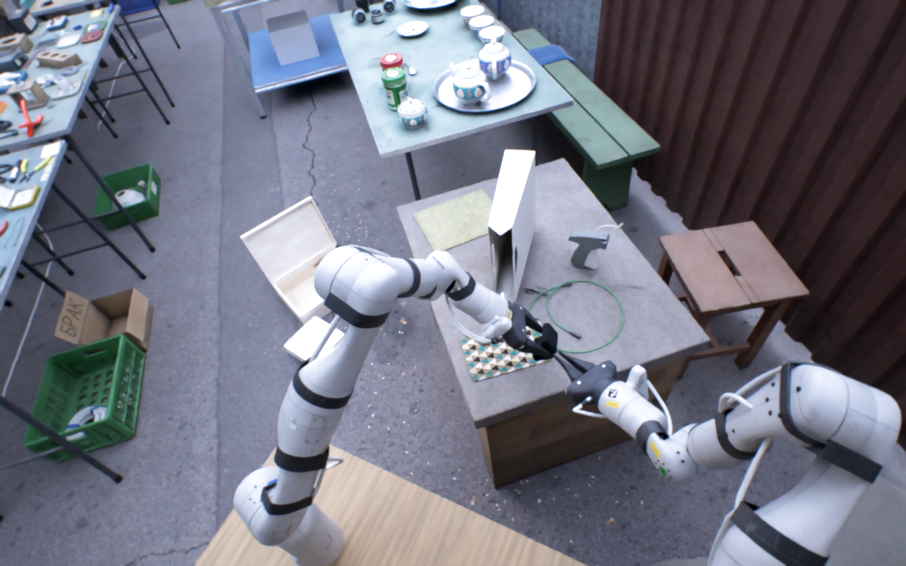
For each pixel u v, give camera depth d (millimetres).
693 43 1799
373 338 721
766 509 582
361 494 1102
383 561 1009
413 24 2264
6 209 1702
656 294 1344
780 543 538
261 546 1056
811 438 531
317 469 771
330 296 682
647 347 1242
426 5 2418
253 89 3222
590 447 1603
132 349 2068
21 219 1653
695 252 1591
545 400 1201
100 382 2079
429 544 1020
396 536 1037
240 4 2868
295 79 3267
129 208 2714
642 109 2248
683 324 1273
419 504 1073
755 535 558
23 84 2130
